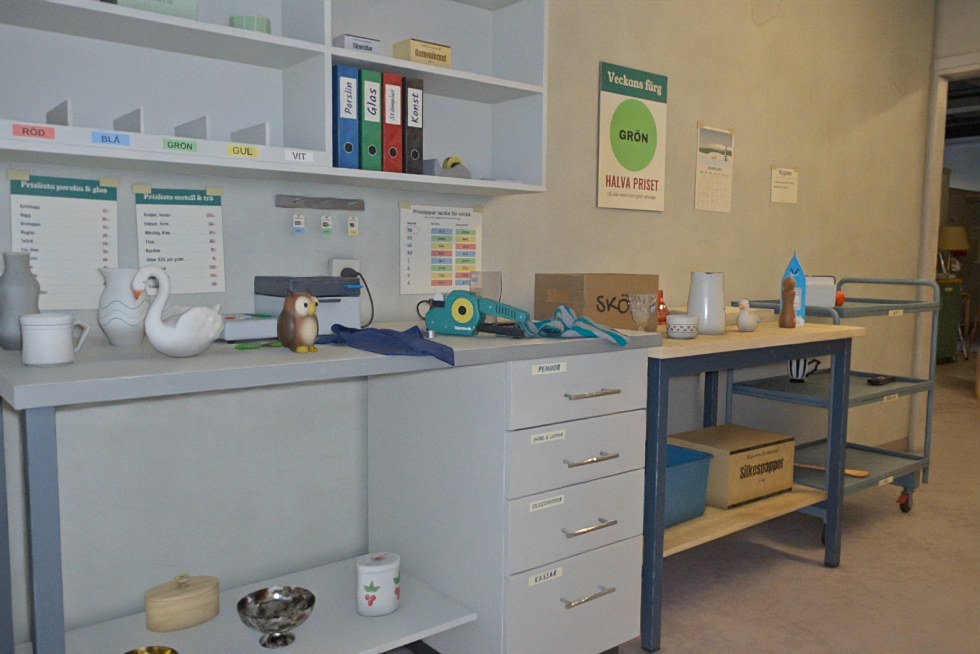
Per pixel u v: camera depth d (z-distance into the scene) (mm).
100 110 1781
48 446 1217
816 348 2649
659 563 2196
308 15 1912
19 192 1699
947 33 4311
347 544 2281
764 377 3573
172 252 1908
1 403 1650
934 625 2399
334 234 2177
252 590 2031
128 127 1707
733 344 2283
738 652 2222
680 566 2837
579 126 2726
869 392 3228
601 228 2835
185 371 1306
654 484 2166
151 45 1811
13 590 1755
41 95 1707
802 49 3553
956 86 11034
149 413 1907
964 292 12709
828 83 3714
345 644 1755
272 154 1798
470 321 1919
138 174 1848
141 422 1897
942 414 5693
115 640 1762
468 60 2403
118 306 1626
